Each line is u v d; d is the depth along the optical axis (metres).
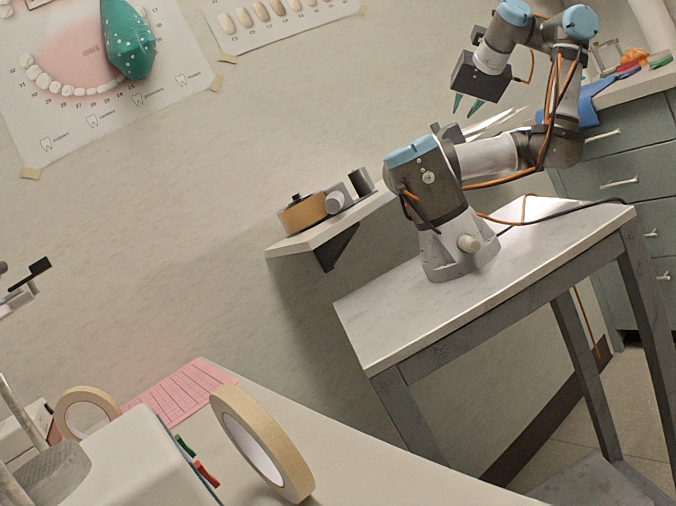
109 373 0.956
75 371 0.924
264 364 1.109
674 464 0.742
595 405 1.038
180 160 1.061
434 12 1.432
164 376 1.007
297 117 1.196
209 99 1.100
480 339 0.642
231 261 1.095
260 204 1.136
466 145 0.884
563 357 1.565
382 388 0.634
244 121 1.134
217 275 1.079
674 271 1.353
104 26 0.957
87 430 0.912
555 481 1.006
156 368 1.001
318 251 1.167
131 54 0.952
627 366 1.588
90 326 0.948
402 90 1.346
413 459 0.386
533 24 0.842
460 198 0.763
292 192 1.174
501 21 0.846
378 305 0.827
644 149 1.262
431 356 0.638
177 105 1.065
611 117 1.302
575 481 0.971
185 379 0.919
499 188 1.480
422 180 0.745
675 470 0.746
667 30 1.388
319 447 0.475
